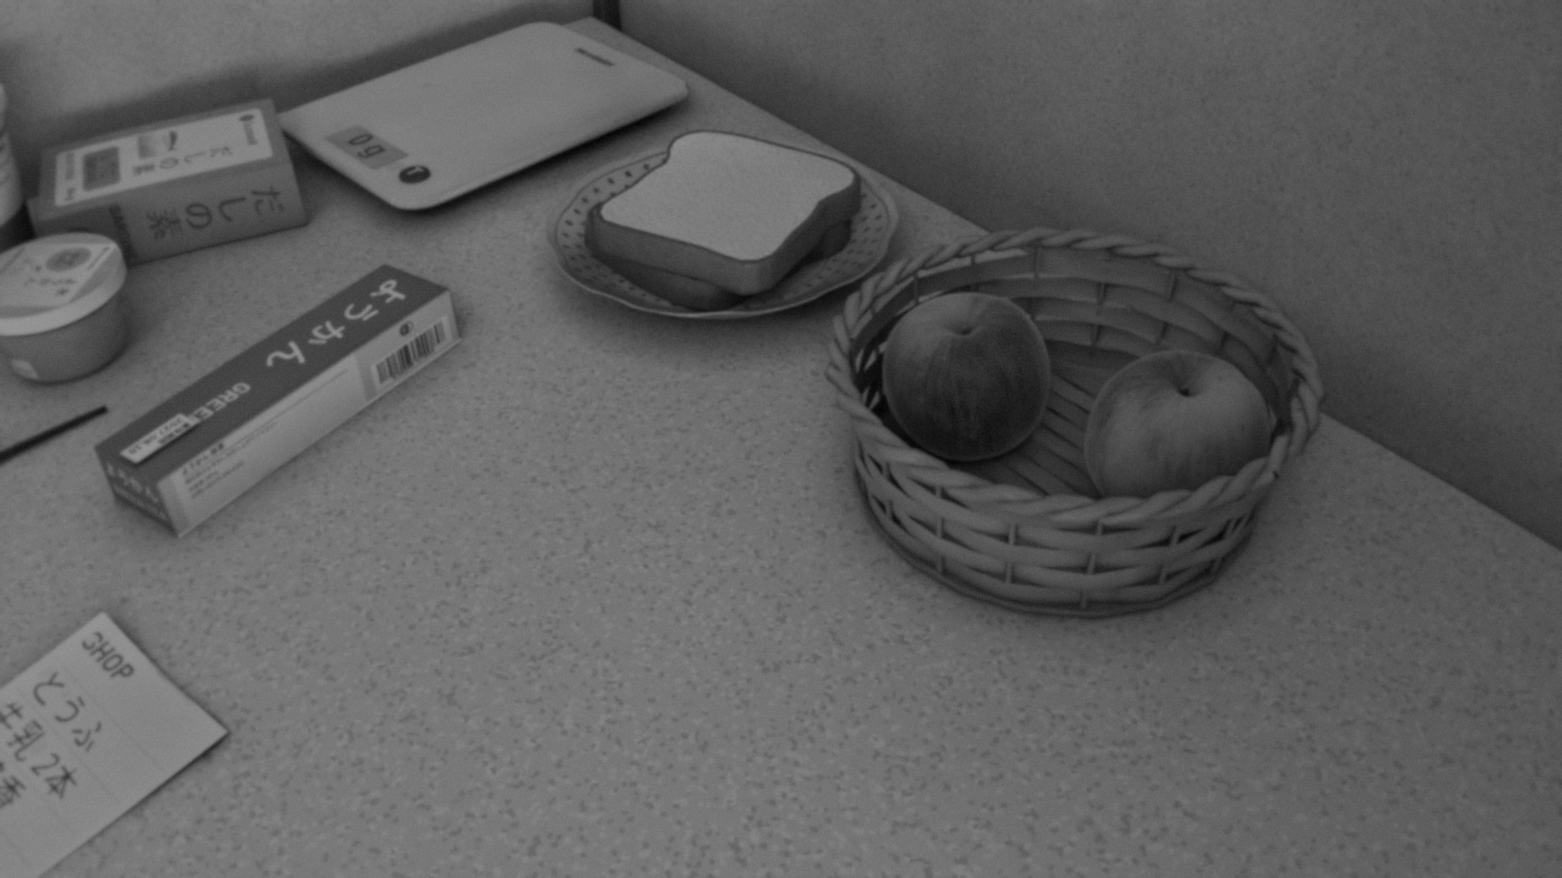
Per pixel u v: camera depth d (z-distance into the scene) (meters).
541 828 0.495
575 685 0.547
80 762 0.522
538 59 0.986
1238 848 0.478
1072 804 0.495
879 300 0.759
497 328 0.750
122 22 0.917
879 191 0.803
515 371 0.718
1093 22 0.741
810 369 0.711
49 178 0.819
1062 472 0.633
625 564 0.601
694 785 0.507
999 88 0.820
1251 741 0.514
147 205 0.799
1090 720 0.525
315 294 0.784
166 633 0.577
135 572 0.607
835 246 0.776
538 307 0.766
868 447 0.583
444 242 0.825
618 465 0.654
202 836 0.496
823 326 0.741
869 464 0.589
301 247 0.826
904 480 0.562
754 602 0.580
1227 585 0.578
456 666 0.557
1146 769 0.506
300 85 1.023
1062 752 0.513
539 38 1.017
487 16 1.091
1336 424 0.660
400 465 0.660
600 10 1.139
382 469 0.658
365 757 0.523
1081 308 0.681
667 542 0.611
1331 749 0.509
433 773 0.516
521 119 0.910
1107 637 0.558
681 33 1.083
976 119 0.848
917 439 0.628
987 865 0.477
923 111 0.885
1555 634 0.548
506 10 1.099
